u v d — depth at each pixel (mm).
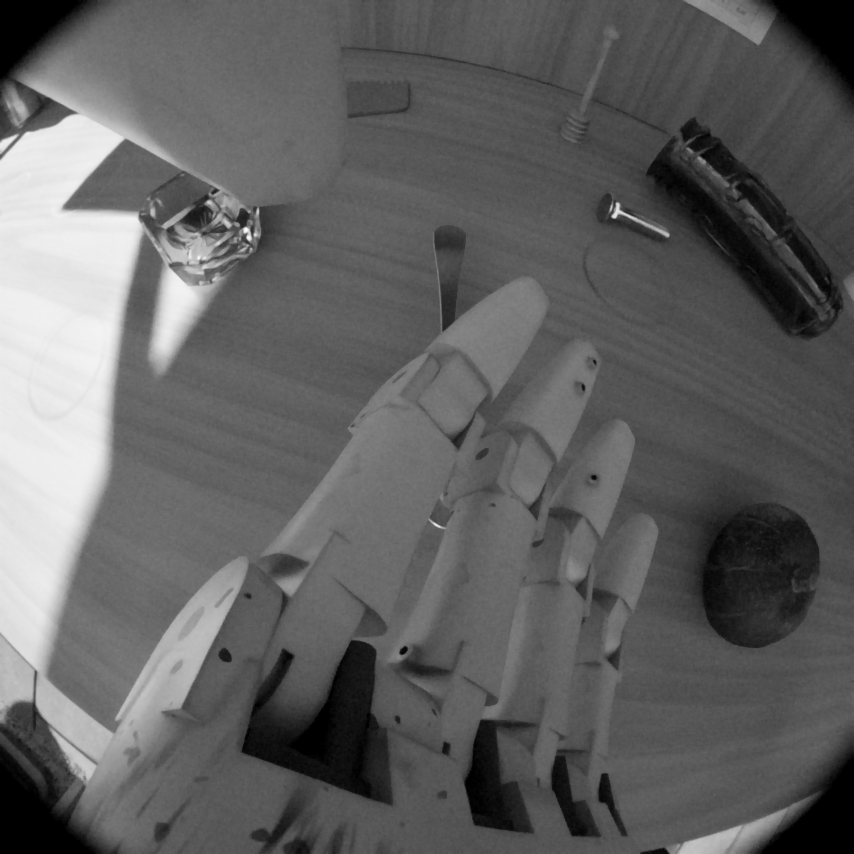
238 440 169
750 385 201
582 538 74
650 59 221
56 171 231
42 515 146
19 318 179
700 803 118
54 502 149
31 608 129
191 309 187
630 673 148
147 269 194
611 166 252
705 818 113
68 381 170
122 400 170
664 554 166
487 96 272
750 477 182
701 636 154
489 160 238
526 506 68
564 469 176
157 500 157
